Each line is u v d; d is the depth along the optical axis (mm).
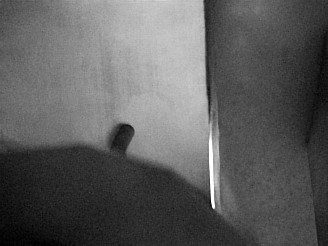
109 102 333
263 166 399
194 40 315
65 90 334
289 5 363
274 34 370
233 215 413
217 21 372
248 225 414
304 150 391
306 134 388
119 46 322
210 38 349
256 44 374
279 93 382
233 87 384
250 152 397
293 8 363
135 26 317
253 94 384
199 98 325
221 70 382
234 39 374
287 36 369
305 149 391
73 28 322
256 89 383
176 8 311
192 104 327
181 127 332
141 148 339
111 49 323
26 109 341
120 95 331
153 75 325
